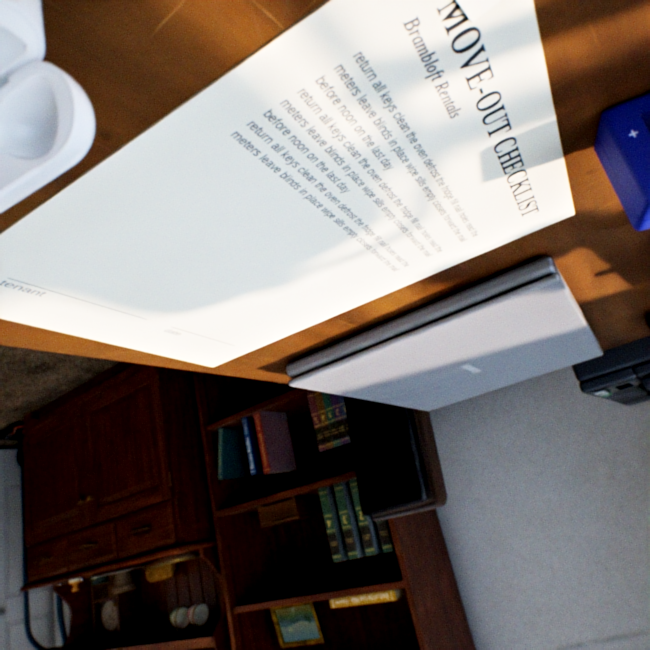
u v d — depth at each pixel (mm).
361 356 418
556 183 277
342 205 254
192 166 206
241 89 177
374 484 1402
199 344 378
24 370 2271
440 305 390
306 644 1843
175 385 2229
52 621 3084
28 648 2954
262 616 2013
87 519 2302
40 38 114
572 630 1554
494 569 1709
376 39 170
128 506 2150
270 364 459
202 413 2167
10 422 2877
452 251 326
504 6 169
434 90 196
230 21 155
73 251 242
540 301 383
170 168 205
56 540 2419
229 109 184
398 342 403
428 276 356
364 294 358
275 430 2052
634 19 187
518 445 1727
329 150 215
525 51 188
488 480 1766
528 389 1738
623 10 182
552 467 1657
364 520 1688
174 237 248
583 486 1598
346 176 233
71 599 2619
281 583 2153
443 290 386
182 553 2162
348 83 184
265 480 2297
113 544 2168
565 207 304
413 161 234
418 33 171
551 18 179
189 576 2465
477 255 342
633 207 229
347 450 1932
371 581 1708
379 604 1894
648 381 738
